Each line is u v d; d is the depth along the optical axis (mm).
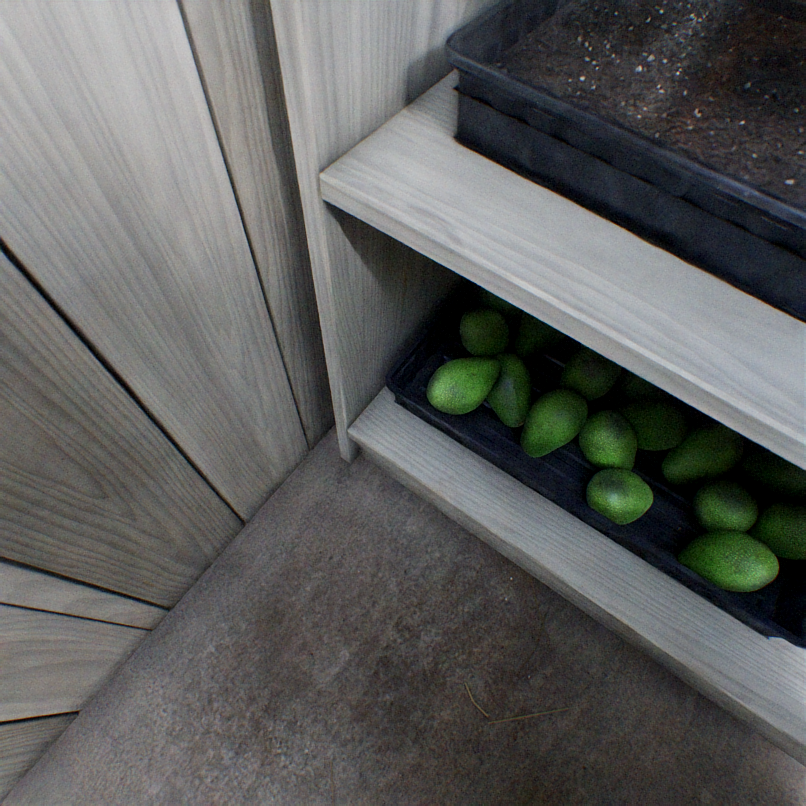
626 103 297
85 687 561
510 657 640
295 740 586
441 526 716
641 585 574
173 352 383
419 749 588
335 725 595
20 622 404
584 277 283
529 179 322
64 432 335
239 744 581
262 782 565
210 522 600
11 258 260
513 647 645
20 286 258
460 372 578
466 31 291
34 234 249
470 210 305
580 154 283
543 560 582
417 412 649
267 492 701
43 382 300
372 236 422
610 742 601
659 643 545
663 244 294
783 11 368
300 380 596
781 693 528
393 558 692
